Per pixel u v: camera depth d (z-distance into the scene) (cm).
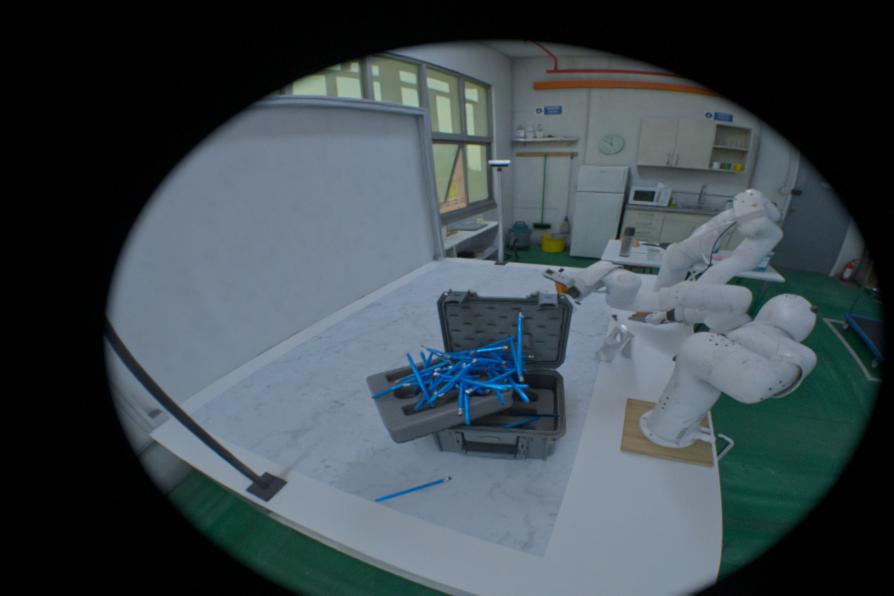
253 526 122.2
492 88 333.7
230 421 75.6
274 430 73.3
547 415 63.4
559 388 70.2
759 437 161.5
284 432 72.8
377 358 100.1
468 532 52.1
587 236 422.8
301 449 68.4
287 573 103.9
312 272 115.8
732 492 133.8
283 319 109.8
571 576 44.9
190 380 83.9
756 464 146.2
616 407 79.1
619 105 352.1
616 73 323.6
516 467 64.2
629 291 77.6
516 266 177.7
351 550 100.3
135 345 68.0
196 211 73.7
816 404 180.0
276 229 97.7
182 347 80.0
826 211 342.2
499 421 68.5
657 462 64.1
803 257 393.5
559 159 422.3
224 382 90.2
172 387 79.2
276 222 96.9
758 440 159.8
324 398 83.7
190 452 66.1
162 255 69.4
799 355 47.6
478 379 64.4
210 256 81.4
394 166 138.9
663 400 63.5
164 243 68.7
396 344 107.2
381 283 153.9
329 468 64.1
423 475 62.8
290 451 67.8
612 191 374.4
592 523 53.1
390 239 151.9
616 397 82.3
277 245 99.9
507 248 502.5
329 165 108.1
